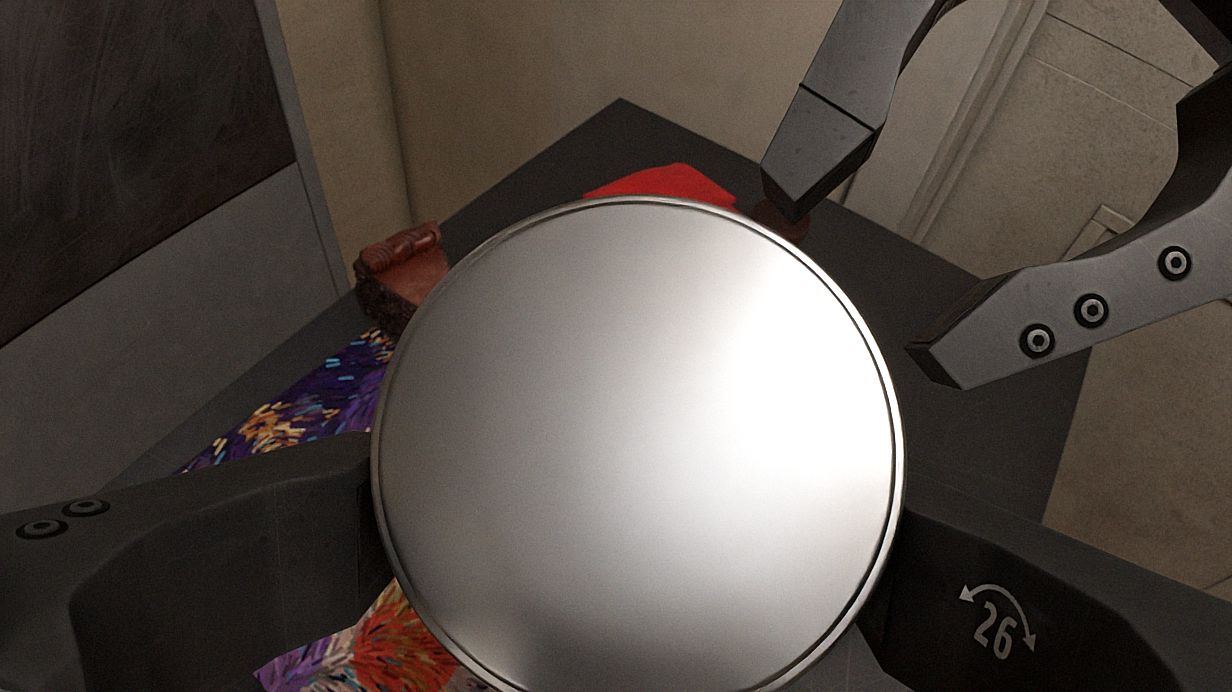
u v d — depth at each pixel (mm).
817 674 391
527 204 617
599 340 96
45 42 408
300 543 93
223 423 460
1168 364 781
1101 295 100
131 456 677
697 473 92
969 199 838
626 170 657
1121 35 615
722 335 95
